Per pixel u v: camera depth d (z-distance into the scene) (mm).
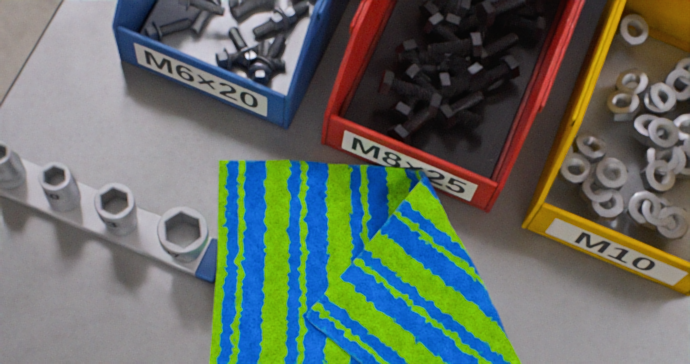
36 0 1597
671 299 599
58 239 563
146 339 553
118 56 601
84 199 566
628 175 614
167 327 556
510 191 607
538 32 620
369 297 572
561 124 612
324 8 544
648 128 602
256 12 610
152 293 561
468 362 561
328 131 583
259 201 581
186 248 534
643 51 641
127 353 549
